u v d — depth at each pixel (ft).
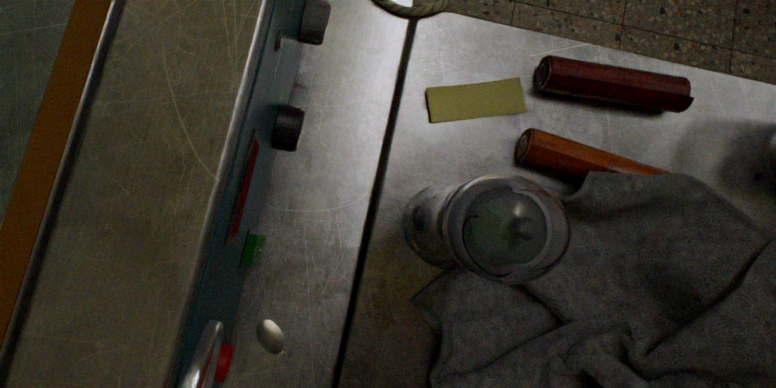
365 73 1.545
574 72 1.453
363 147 1.509
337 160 1.502
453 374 1.378
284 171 1.496
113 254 0.655
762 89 1.547
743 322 1.161
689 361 1.190
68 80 0.781
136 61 0.697
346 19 1.573
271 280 1.445
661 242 1.372
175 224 0.662
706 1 4.741
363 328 1.426
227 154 0.680
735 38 4.683
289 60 1.147
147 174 0.672
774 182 1.502
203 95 0.690
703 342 1.175
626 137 1.520
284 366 1.409
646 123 1.528
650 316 1.340
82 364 0.633
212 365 0.914
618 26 4.694
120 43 0.701
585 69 1.455
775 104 1.540
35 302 0.645
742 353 1.157
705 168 1.507
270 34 0.760
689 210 1.380
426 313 1.419
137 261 0.654
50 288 0.648
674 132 1.524
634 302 1.401
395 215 1.478
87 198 0.666
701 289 1.253
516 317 1.373
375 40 1.563
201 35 0.704
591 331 1.326
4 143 0.925
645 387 1.241
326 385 1.402
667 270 1.330
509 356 1.338
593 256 1.438
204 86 0.692
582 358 1.284
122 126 0.682
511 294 1.429
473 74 1.548
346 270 1.451
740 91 1.546
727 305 1.174
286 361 1.403
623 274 1.423
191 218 0.663
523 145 1.476
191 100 0.689
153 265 0.653
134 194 0.668
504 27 1.573
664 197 1.372
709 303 1.232
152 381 0.631
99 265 0.653
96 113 0.685
